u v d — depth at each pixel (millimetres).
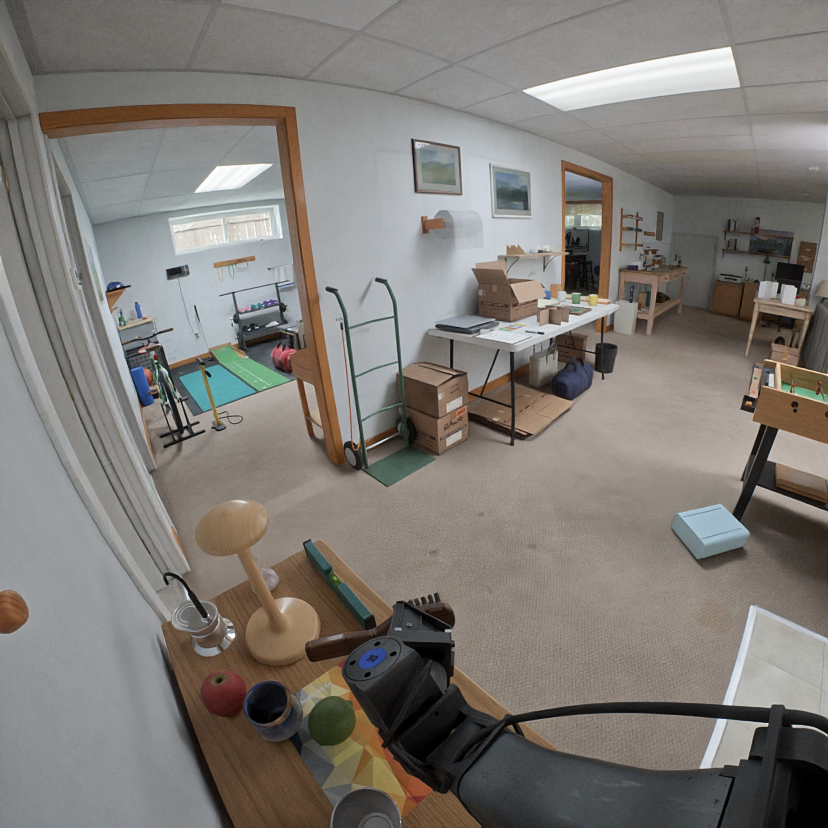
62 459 480
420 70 1593
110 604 431
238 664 523
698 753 770
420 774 213
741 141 2267
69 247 1199
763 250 5278
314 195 1838
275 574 673
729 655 1018
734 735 780
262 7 910
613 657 1135
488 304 2735
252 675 507
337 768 382
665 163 3543
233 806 329
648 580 1409
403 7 1023
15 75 575
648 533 1655
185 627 519
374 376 2495
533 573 1555
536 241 3295
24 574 246
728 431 2386
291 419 3201
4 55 495
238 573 1661
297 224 1832
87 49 842
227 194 4294
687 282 6660
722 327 5174
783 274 5038
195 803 297
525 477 2202
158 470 2567
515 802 147
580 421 2756
